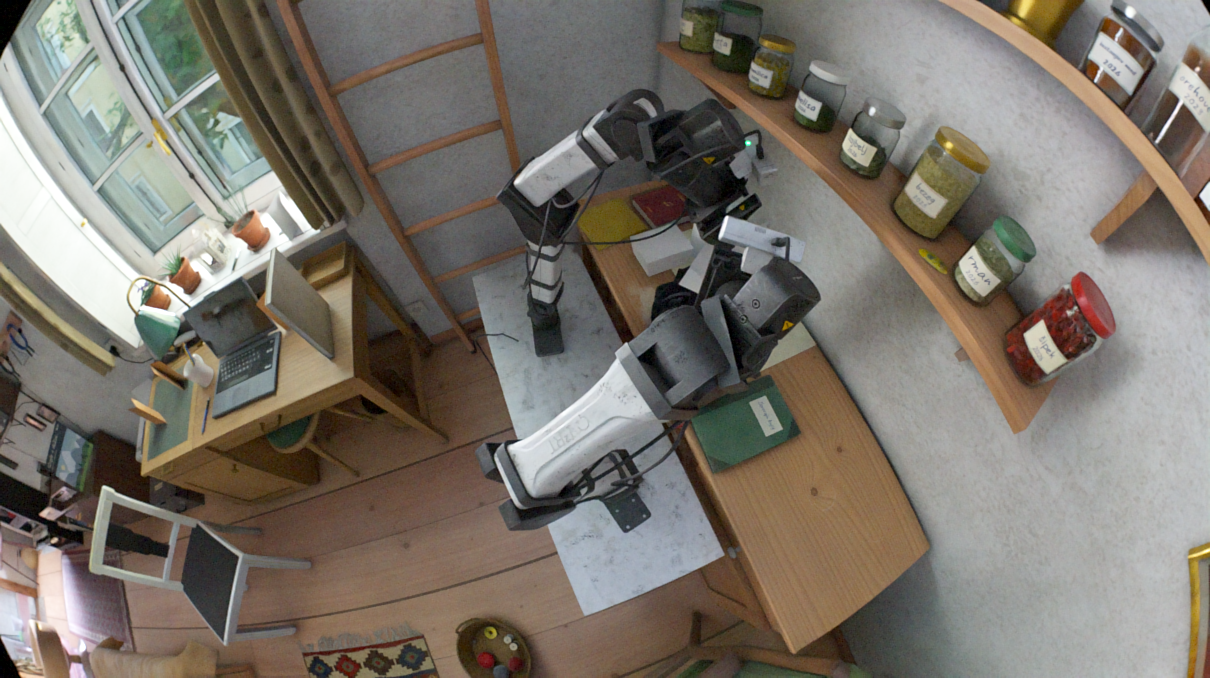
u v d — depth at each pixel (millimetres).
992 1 198
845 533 656
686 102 1000
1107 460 232
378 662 1064
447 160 1050
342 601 1179
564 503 405
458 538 1359
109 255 606
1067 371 300
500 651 1140
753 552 651
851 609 577
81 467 660
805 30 515
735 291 397
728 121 383
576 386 876
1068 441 304
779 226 865
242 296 815
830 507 684
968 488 518
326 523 1341
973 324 347
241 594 820
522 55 863
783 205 820
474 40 690
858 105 507
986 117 307
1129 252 171
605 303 1359
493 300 993
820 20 473
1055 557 311
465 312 1544
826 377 826
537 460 340
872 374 728
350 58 652
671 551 702
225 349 875
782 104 569
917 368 600
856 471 718
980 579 484
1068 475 303
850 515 673
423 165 1025
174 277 784
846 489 700
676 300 879
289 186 737
